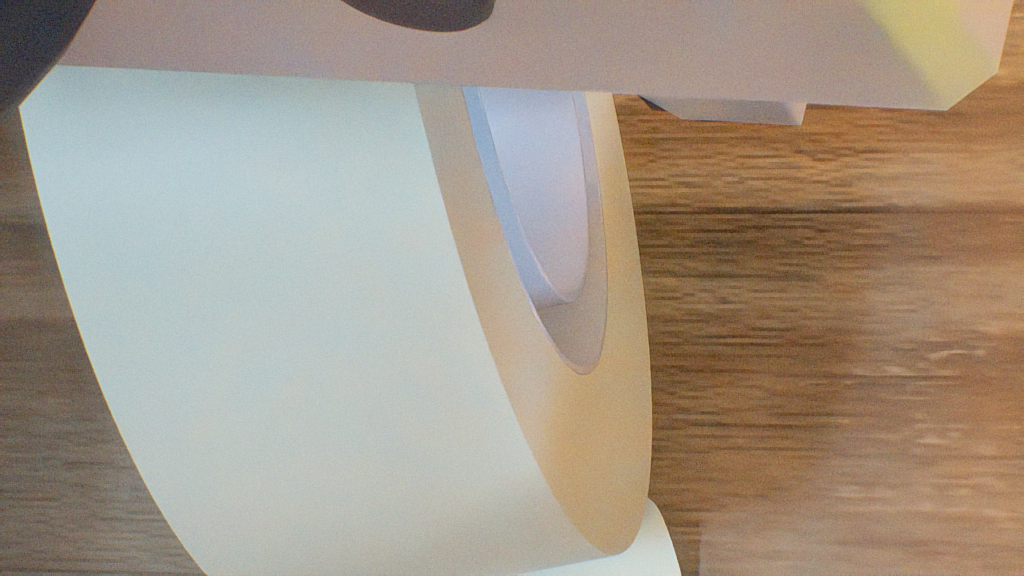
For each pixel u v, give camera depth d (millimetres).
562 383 160
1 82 100
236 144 143
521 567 162
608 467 168
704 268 191
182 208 144
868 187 190
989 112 189
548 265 175
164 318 146
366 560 157
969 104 190
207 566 157
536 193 179
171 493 152
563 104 181
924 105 103
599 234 181
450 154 145
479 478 151
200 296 145
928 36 99
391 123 141
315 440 149
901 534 184
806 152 192
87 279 145
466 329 145
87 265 145
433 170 142
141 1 112
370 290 144
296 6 109
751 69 104
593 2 102
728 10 99
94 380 200
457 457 150
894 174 190
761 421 188
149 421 149
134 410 148
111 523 197
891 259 188
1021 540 182
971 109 190
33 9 101
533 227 178
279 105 142
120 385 148
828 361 188
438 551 157
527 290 163
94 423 199
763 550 185
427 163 142
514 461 150
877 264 189
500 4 104
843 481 185
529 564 162
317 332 145
